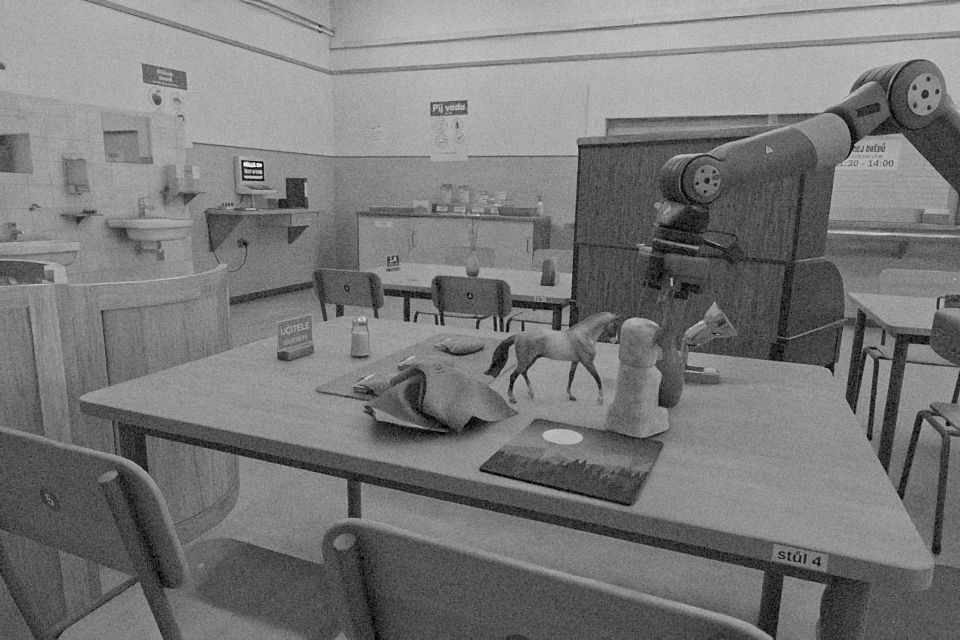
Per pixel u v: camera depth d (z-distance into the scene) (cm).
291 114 627.2
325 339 147.1
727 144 86.3
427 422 93.6
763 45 521.5
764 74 526.3
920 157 509.3
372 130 674.6
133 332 153.1
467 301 246.6
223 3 534.0
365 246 641.4
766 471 80.8
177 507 167.7
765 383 119.0
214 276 172.4
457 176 646.7
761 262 194.1
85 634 88.9
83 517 66.7
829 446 89.3
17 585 78.6
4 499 72.6
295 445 86.8
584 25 570.2
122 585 101.6
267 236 611.1
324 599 97.5
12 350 117.0
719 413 102.0
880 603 126.9
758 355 198.4
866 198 528.3
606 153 231.8
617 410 91.6
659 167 216.4
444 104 638.4
